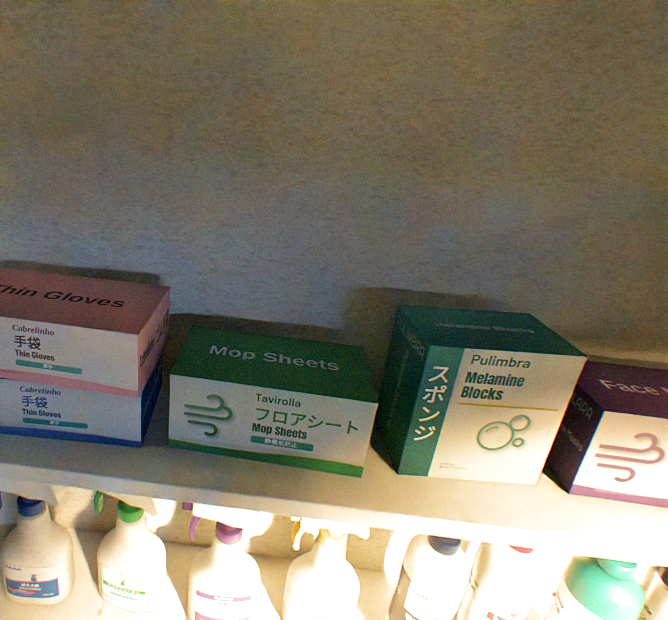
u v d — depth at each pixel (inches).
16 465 18.08
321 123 19.78
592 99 18.37
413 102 19.11
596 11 17.34
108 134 20.94
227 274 22.70
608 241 20.20
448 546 20.85
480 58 18.29
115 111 20.55
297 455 18.52
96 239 22.80
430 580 21.00
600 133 18.76
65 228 22.78
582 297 21.19
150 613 25.37
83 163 21.53
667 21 17.21
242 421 18.36
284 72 19.24
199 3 18.69
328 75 19.10
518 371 16.74
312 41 18.73
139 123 20.61
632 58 17.74
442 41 18.23
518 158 19.42
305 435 18.12
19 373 18.38
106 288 20.57
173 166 21.12
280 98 19.61
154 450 19.19
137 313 18.43
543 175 19.55
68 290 20.14
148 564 24.19
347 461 18.24
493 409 17.35
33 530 23.91
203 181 21.21
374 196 20.61
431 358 16.70
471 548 27.09
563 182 19.56
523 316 19.31
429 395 17.27
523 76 18.35
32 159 21.73
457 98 18.88
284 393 17.61
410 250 21.29
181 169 21.13
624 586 20.40
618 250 20.29
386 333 22.88
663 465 17.20
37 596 25.07
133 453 18.96
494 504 17.55
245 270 22.52
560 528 16.69
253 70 19.35
